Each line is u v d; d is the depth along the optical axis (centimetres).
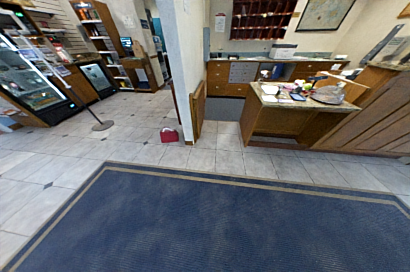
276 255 79.8
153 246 83.9
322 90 129.3
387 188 114.6
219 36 241.9
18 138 179.9
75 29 265.8
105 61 283.1
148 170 133.2
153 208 102.9
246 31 230.1
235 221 95.0
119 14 237.0
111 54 294.5
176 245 84.2
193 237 87.5
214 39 246.6
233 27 228.3
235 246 83.5
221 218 96.7
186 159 145.0
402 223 92.9
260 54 253.8
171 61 87.1
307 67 218.4
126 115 232.3
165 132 157.7
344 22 205.2
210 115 229.1
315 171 130.1
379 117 103.2
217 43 251.0
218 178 124.6
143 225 93.5
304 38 227.2
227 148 159.0
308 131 148.1
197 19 125.1
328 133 123.5
